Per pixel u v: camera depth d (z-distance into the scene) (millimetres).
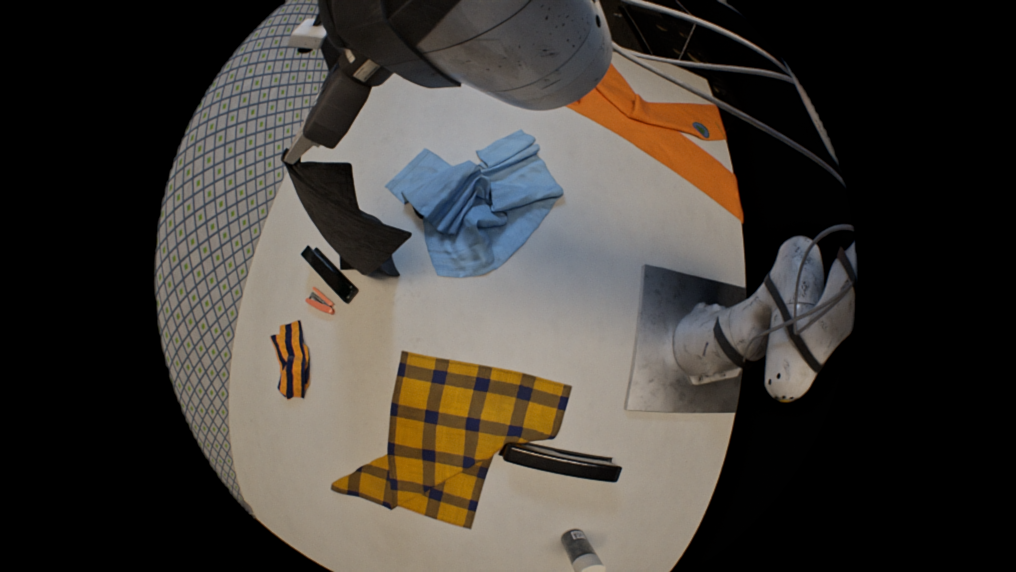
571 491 585
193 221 439
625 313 694
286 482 551
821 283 297
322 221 431
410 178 770
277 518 500
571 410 637
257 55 437
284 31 483
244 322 661
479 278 708
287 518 509
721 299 688
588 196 769
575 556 431
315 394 626
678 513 555
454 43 102
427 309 688
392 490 569
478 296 698
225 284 602
